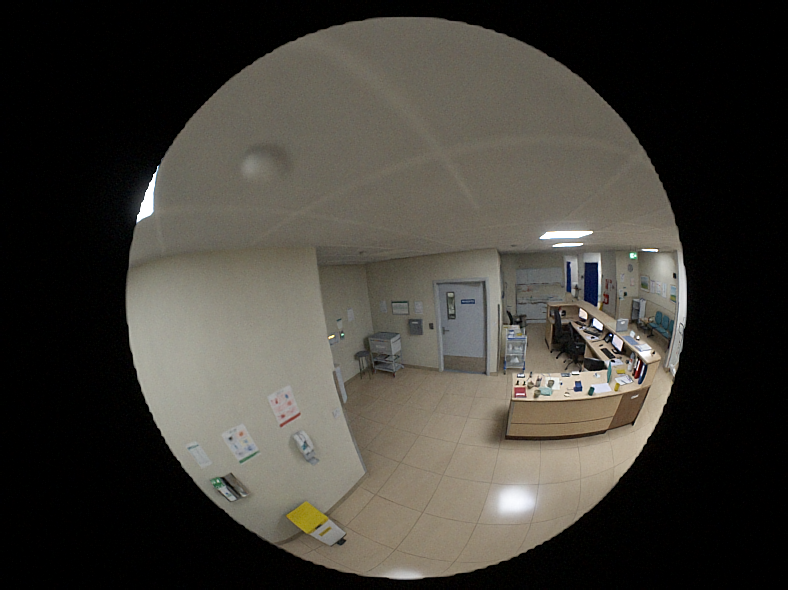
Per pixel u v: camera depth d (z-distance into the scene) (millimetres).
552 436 1858
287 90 144
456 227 1450
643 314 3565
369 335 5150
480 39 68
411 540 917
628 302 4396
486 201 831
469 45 90
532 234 1897
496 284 3692
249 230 739
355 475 1706
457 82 181
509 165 468
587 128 189
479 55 109
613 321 2570
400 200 771
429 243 2324
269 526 531
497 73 141
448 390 3754
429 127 314
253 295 1077
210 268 804
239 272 986
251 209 528
